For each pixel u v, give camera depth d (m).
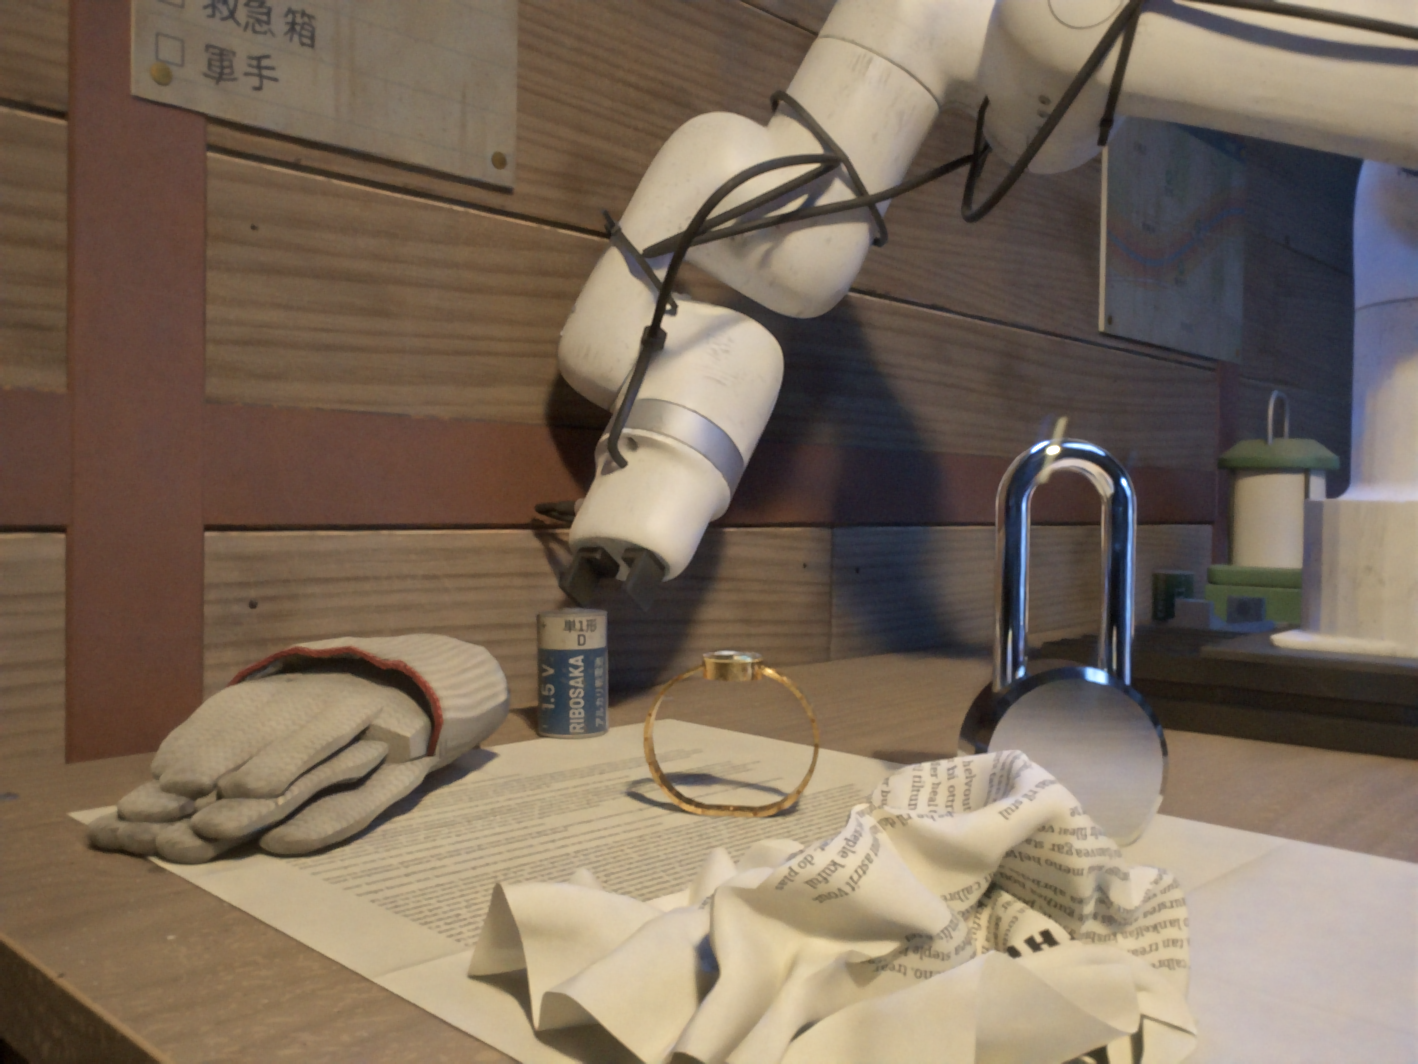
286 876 0.373
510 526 0.706
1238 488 1.099
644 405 0.646
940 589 1.033
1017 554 0.422
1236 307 1.466
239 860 0.389
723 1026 0.228
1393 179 0.600
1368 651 0.597
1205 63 0.522
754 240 0.648
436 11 0.656
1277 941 0.329
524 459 0.710
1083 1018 0.231
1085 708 0.415
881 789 0.298
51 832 0.421
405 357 0.654
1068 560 1.194
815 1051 0.233
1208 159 1.396
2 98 0.515
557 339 0.729
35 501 0.523
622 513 0.622
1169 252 1.327
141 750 0.556
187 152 0.565
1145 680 0.655
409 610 0.660
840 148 0.635
